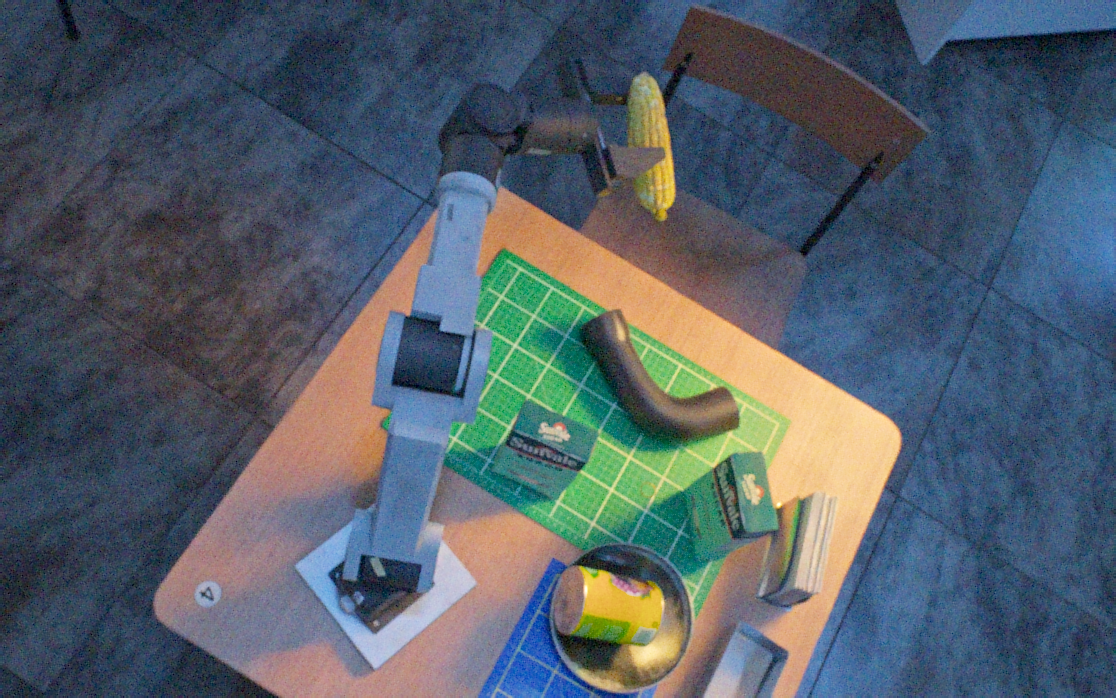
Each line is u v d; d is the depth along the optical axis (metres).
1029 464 2.250
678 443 1.308
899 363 2.286
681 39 1.571
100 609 1.809
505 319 1.329
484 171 0.931
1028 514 2.204
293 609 1.153
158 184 2.130
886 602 2.073
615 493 1.268
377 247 2.165
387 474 0.904
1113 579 2.182
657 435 1.279
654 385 1.278
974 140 2.565
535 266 1.365
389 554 1.019
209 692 1.791
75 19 2.239
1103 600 2.160
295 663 1.133
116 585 1.829
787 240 2.355
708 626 1.230
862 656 2.023
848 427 1.362
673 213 1.794
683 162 2.384
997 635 2.089
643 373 1.280
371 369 1.275
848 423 1.365
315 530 1.190
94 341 1.984
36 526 1.841
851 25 2.635
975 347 2.338
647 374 1.285
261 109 2.238
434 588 1.176
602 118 2.390
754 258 1.789
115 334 1.996
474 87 0.965
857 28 2.635
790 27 2.596
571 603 1.137
